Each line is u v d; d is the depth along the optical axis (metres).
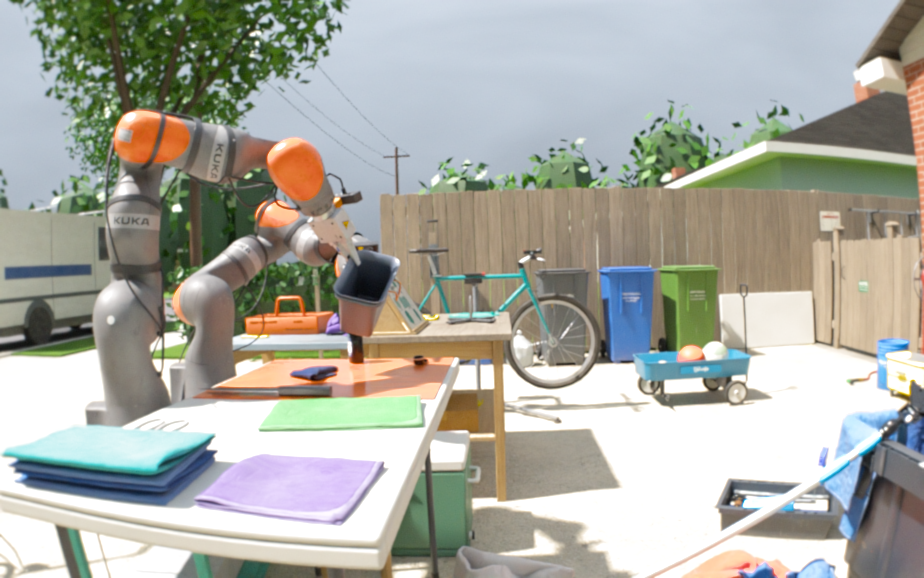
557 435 3.433
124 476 0.649
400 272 6.403
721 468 2.665
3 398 4.135
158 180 1.265
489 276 3.946
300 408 1.138
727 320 6.233
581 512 2.313
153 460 0.649
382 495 0.720
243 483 0.709
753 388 4.280
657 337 6.358
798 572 1.519
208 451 0.823
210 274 1.862
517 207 6.313
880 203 6.143
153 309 1.217
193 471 0.763
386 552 0.626
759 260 6.258
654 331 6.355
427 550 1.973
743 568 1.640
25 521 1.896
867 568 1.335
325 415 1.100
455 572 1.553
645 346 5.655
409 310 2.654
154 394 1.212
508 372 5.513
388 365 1.686
